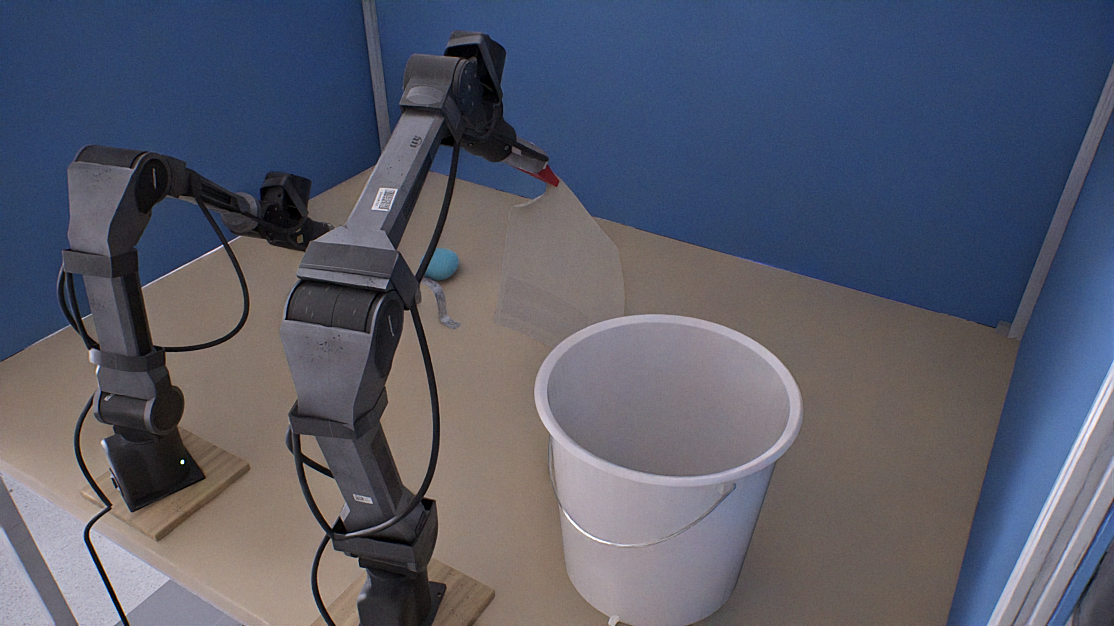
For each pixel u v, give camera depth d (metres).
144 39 1.389
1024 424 0.856
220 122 1.564
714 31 1.436
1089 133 1.208
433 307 1.480
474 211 1.780
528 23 1.616
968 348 1.390
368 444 0.730
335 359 0.678
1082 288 0.765
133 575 2.072
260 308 1.473
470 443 1.195
